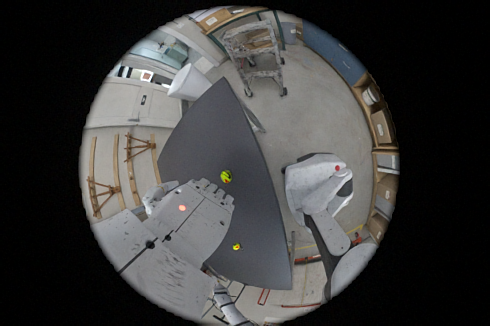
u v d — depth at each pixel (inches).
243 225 10.54
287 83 27.56
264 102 34.87
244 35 16.47
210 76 45.37
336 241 4.34
